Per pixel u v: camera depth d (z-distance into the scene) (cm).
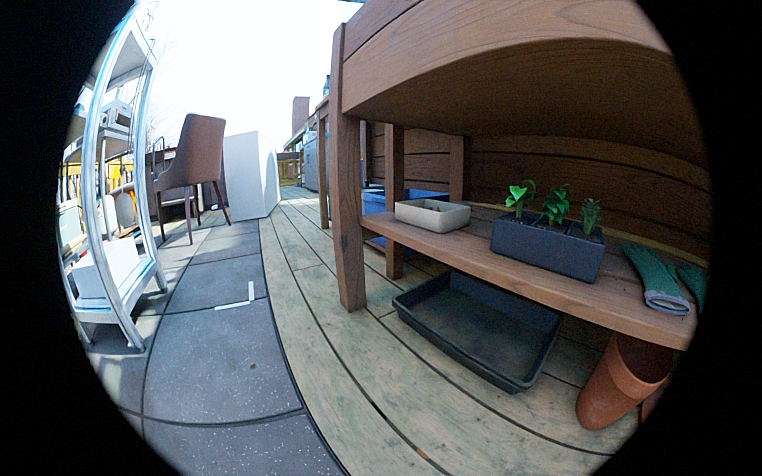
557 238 18.9
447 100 31.7
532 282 18.6
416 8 18.9
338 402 26.3
